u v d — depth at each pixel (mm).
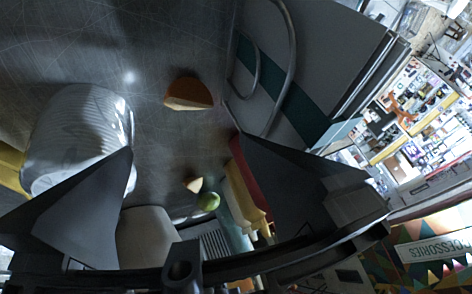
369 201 52
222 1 113
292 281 52
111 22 95
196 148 278
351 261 3753
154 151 241
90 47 101
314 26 70
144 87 153
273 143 90
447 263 1556
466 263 1268
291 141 115
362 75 59
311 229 59
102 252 64
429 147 2966
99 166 72
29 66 84
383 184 4520
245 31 120
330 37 65
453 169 2498
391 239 2653
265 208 232
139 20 103
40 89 102
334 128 85
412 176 4588
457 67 1430
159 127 207
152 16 104
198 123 230
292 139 114
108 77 128
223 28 134
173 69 151
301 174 62
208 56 153
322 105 82
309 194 59
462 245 1362
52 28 76
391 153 2667
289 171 69
